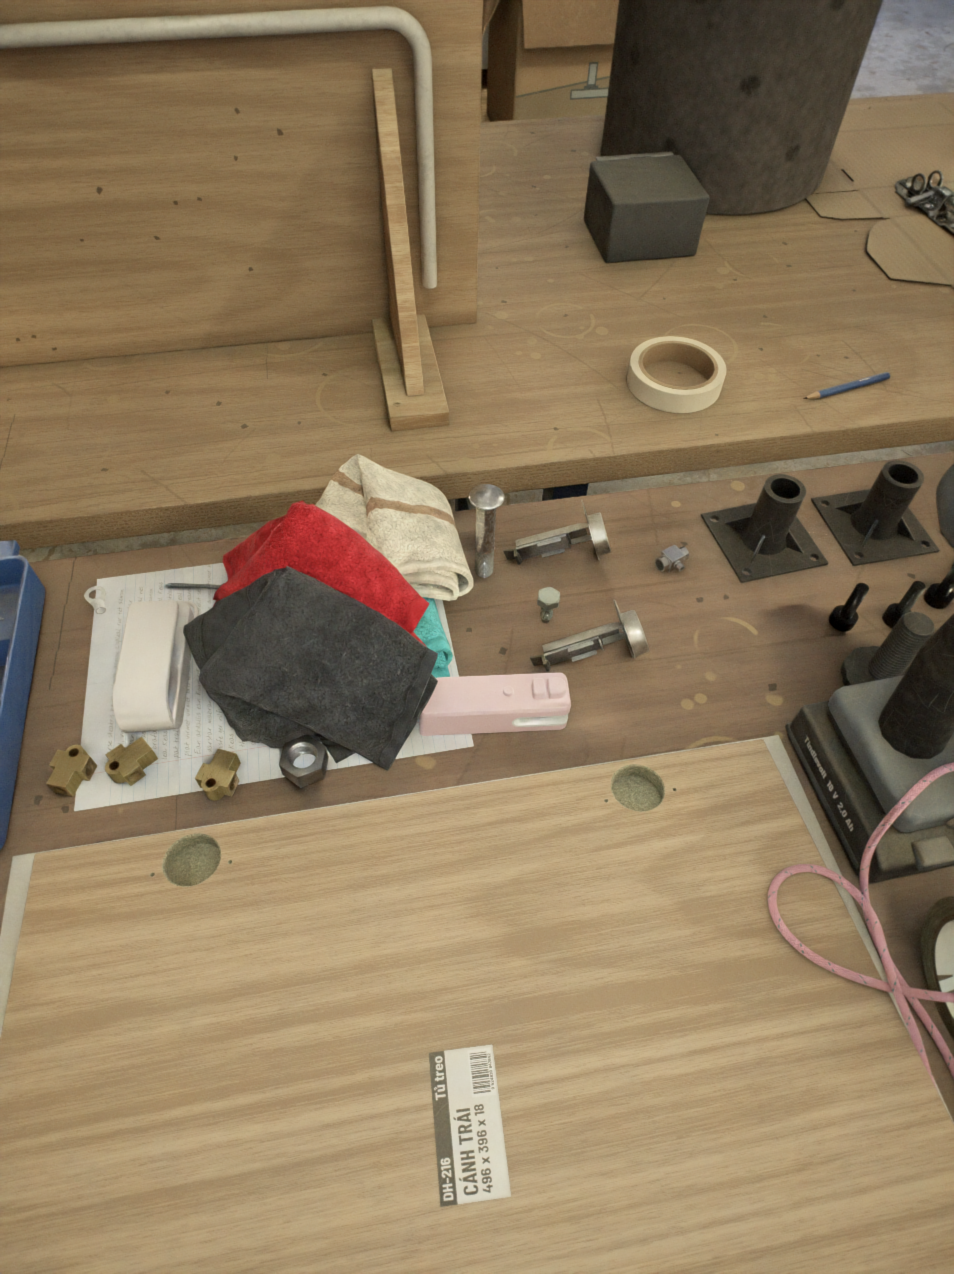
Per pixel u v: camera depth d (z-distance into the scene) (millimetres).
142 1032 454
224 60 696
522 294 978
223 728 603
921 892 539
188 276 839
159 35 658
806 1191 404
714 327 944
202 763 586
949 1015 486
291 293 873
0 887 533
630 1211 399
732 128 1006
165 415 840
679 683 633
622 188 979
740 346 923
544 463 807
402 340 813
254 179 776
